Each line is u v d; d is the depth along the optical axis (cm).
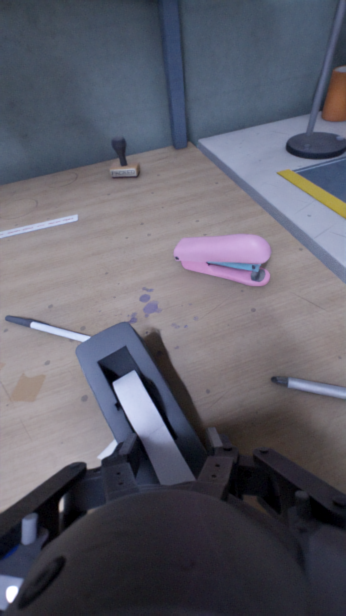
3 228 47.5
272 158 55.3
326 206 42.0
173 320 30.3
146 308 31.8
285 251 36.1
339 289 30.9
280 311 29.7
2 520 9.5
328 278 32.2
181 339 28.6
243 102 65.7
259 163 54.4
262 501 12.8
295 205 43.1
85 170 60.8
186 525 5.0
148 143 65.5
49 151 60.1
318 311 29.2
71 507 12.6
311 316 28.9
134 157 63.0
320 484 10.3
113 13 48.1
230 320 29.6
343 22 60.3
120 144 51.0
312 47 61.9
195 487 9.4
